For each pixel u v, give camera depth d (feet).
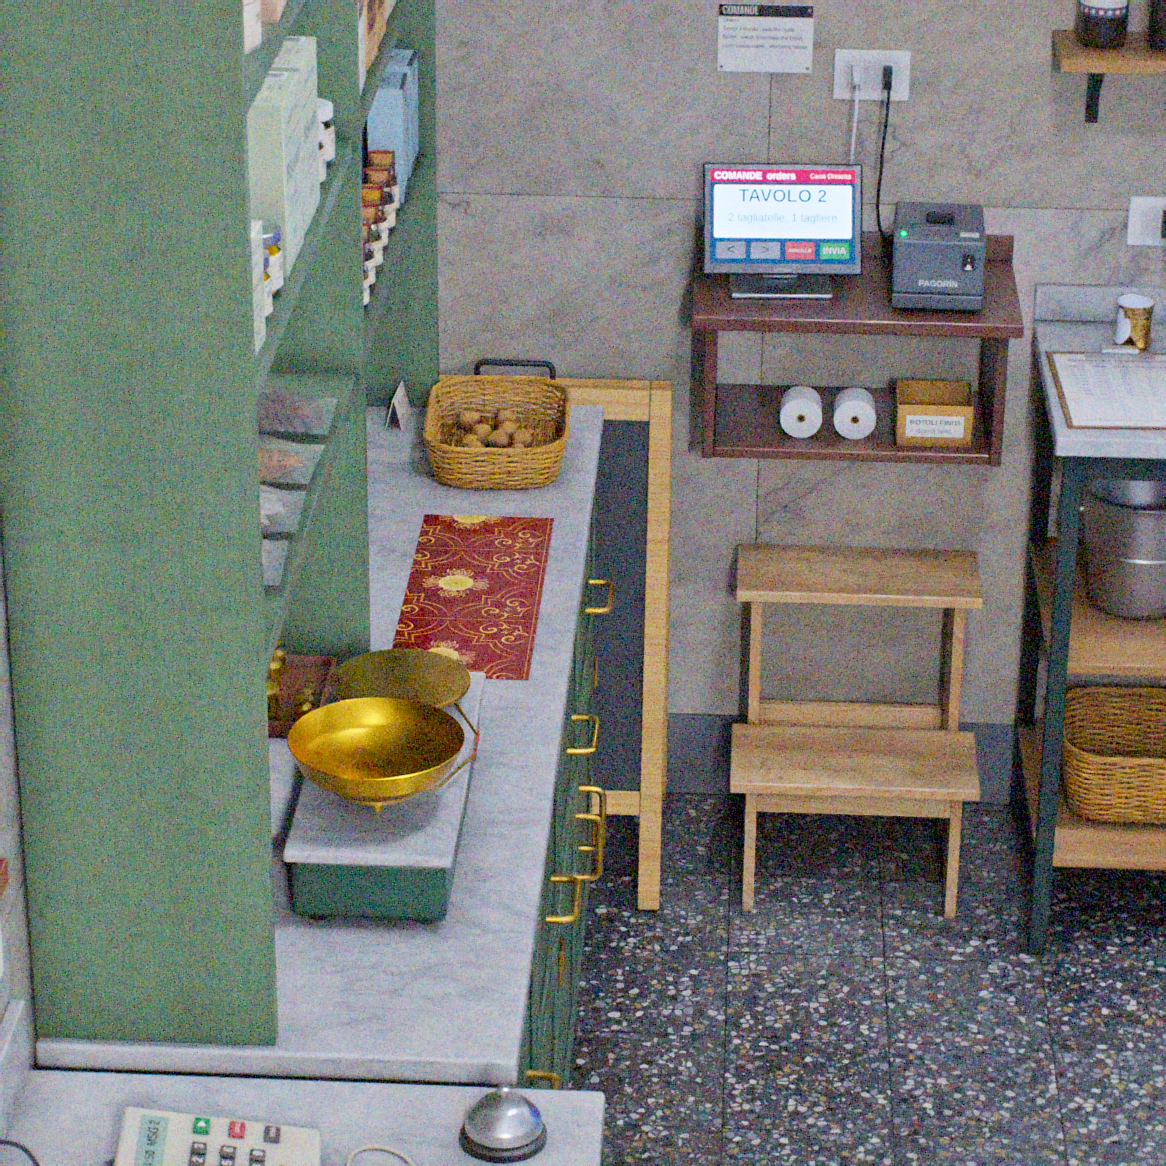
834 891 18.285
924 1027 17.045
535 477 15.758
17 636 10.824
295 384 13.409
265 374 10.956
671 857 18.614
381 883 12.036
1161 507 17.719
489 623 14.448
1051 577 17.936
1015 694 18.913
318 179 12.332
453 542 15.219
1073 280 17.887
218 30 9.956
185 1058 11.407
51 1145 10.756
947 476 18.391
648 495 17.572
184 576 10.702
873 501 18.477
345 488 13.735
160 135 10.101
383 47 14.280
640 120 17.654
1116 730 18.366
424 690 12.871
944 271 16.971
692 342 18.151
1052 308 17.897
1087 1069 16.705
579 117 17.666
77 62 10.021
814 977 17.476
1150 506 17.740
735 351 18.159
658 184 17.793
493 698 13.811
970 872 18.490
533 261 18.010
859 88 17.360
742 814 19.068
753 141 17.667
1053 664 16.994
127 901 11.210
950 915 18.029
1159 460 16.527
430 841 12.052
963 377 18.148
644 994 17.310
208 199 10.176
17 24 9.983
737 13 17.374
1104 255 17.820
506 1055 11.376
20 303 10.349
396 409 16.410
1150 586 17.334
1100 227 17.758
